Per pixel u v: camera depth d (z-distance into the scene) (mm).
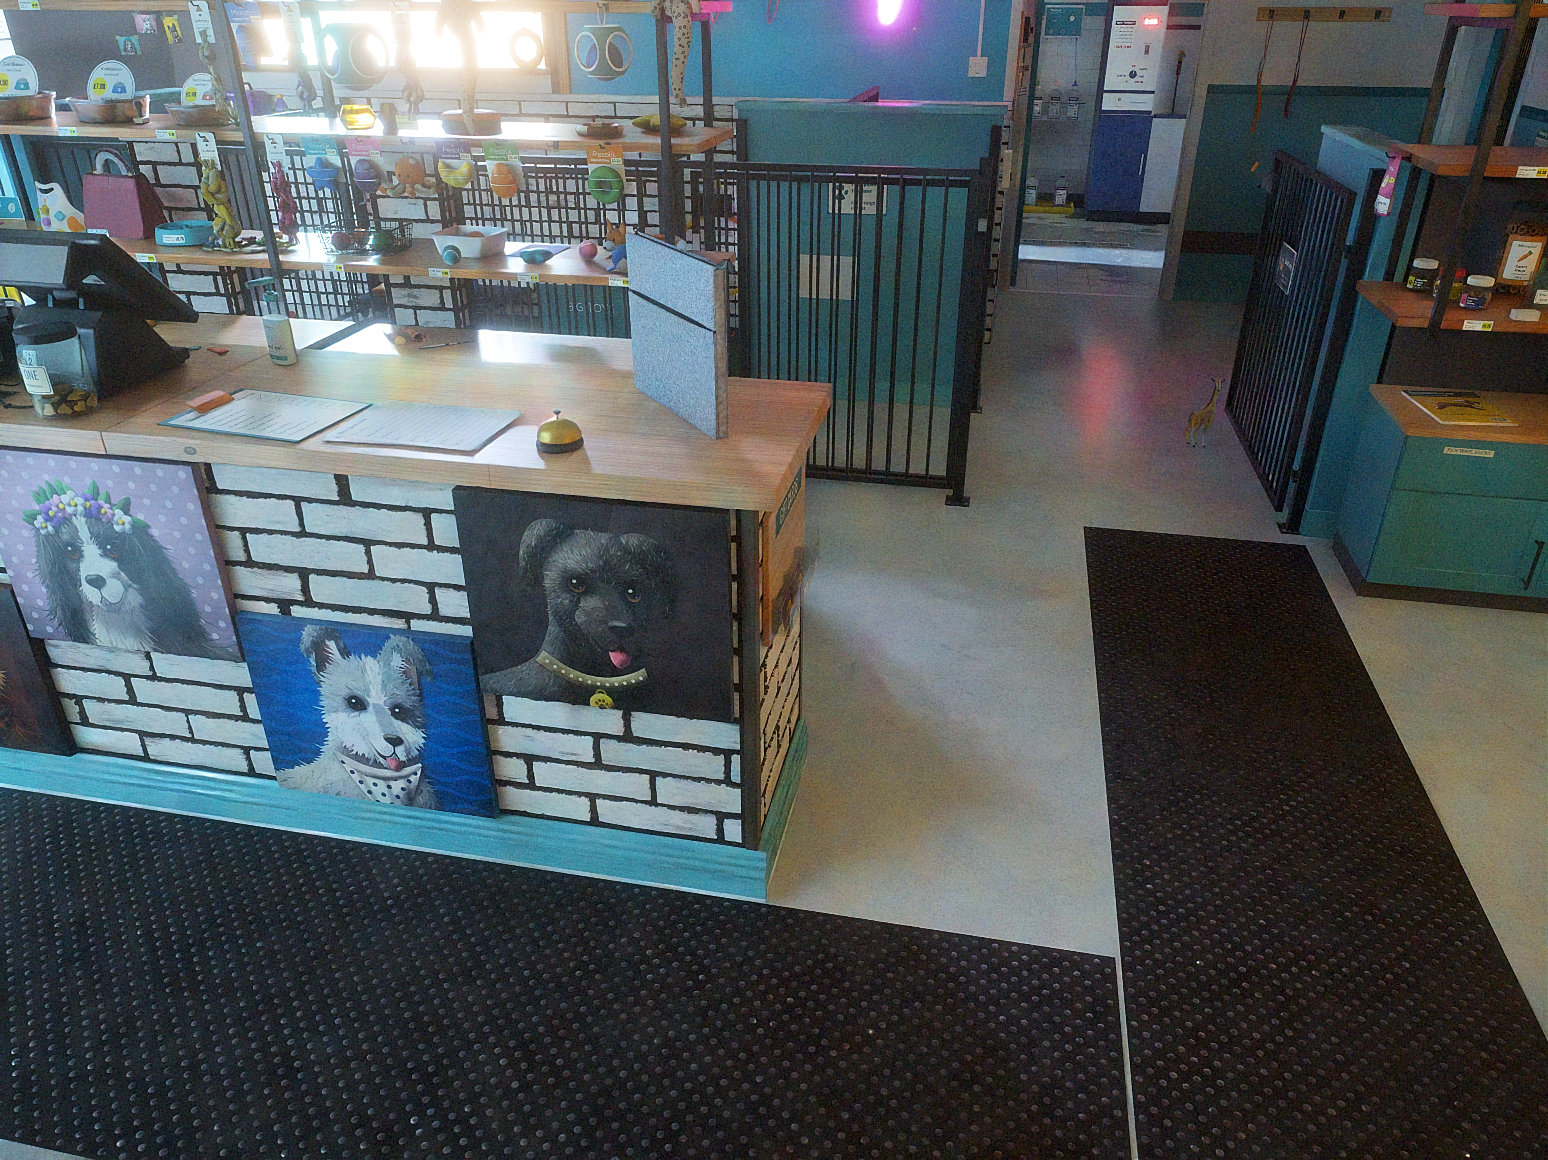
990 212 4596
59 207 3921
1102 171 8975
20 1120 1839
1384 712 2896
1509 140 5173
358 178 3346
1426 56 5992
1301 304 3858
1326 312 3576
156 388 2294
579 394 2264
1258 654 3150
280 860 2393
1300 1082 1909
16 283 2098
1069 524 3929
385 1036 1989
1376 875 2358
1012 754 2737
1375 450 3417
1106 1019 2025
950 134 4528
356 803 2418
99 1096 1880
